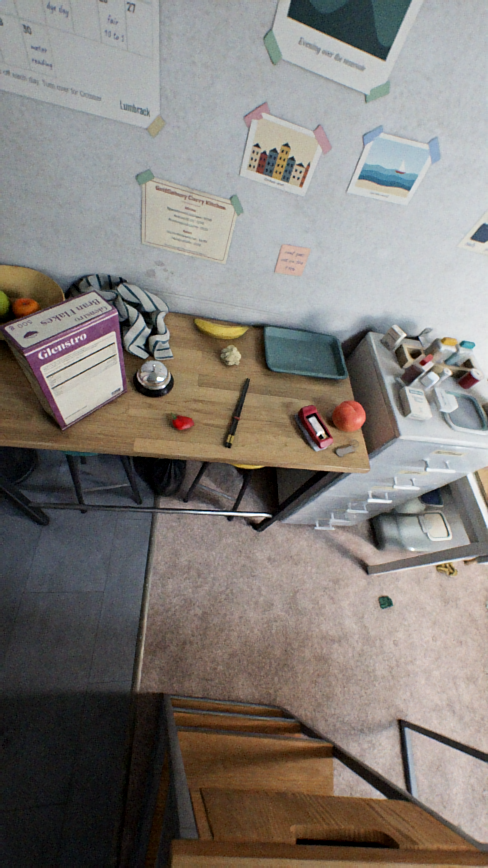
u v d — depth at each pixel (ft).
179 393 2.664
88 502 4.827
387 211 2.383
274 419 2.767
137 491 4.606
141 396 2.561
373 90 1.820
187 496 4.969
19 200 2.263
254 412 2.752
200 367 2.856
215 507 5.257
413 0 1.553
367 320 3.281
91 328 1.811
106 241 2.526
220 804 1.625
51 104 1.843
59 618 4.061
